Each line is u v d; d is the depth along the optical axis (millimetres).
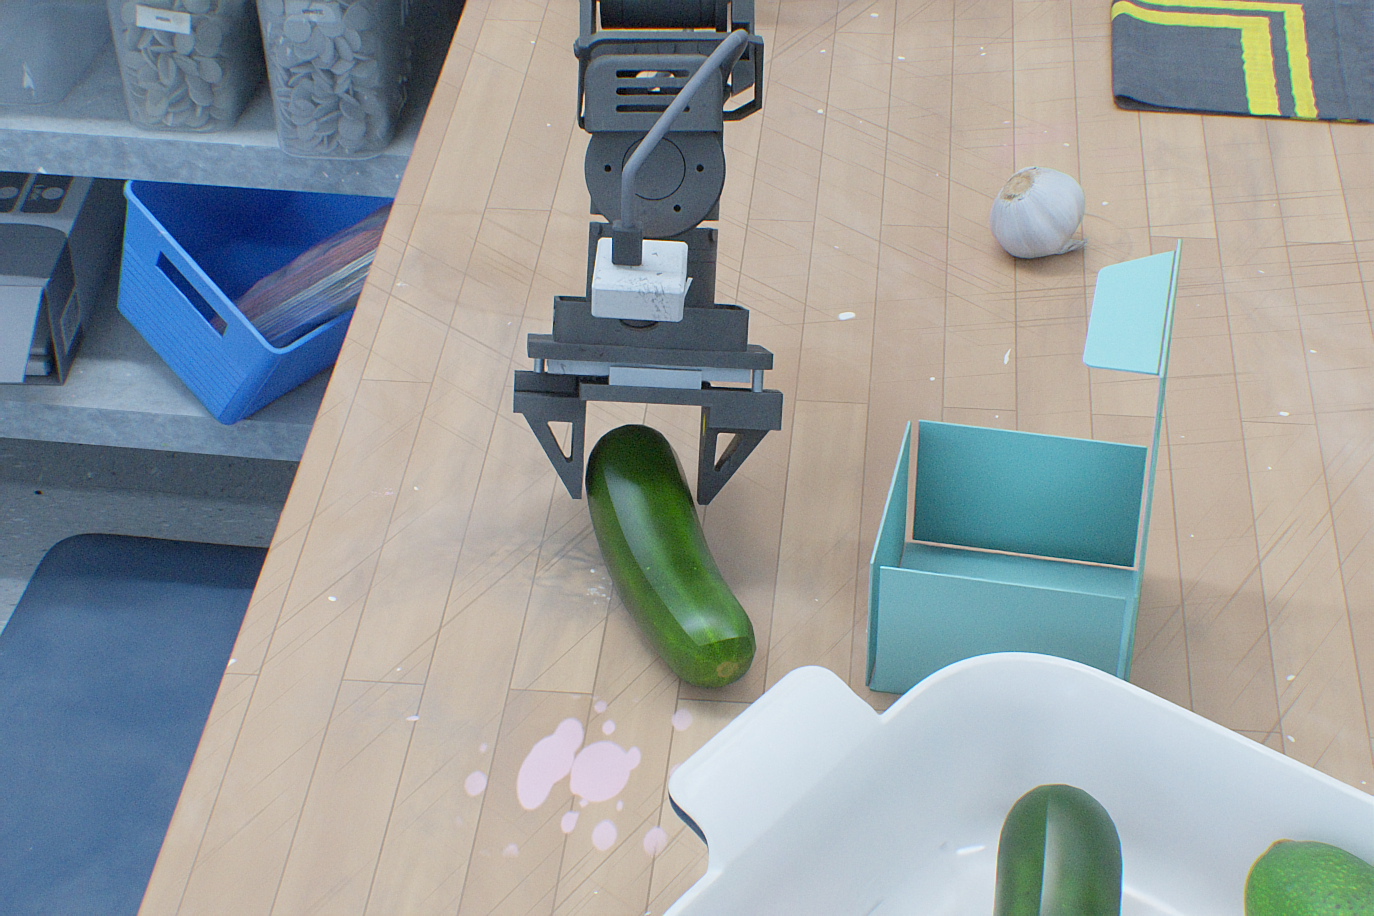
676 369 1170
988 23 1656
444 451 1290
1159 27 1640
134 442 2500
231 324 2330
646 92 1110
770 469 1277
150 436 2493
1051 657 1039
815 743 986
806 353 1358
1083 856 982
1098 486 1189
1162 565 1215
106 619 2624
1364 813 975
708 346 1169
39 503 2810
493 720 1132
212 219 2506
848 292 1405
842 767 991
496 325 1381
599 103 1098
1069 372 1342
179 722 2501
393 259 1434
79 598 2651
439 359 1355
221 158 2307
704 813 949
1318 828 986
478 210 1475
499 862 1063
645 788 1097
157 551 2714
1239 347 1360
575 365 1170
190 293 2513
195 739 2482
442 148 1532
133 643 2595
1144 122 1552
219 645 2592
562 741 1120
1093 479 1188
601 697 1143
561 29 1653
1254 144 1530
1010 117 1558
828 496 1259
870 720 1004
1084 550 1211
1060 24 1654
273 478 2844
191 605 2642
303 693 1147
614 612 1190
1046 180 1409
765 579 1208
